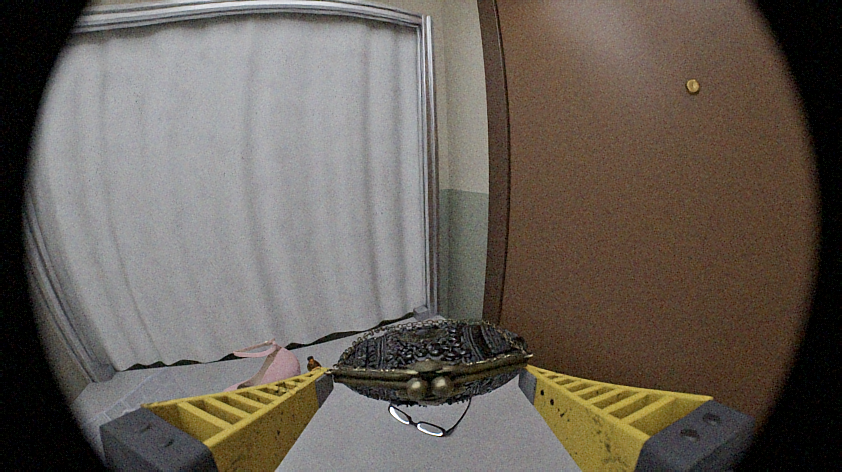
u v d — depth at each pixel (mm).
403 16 556
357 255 678
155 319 376
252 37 411
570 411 61
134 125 294
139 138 309
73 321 201
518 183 611
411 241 777
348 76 574
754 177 146
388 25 596
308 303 634
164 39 274
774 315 117
